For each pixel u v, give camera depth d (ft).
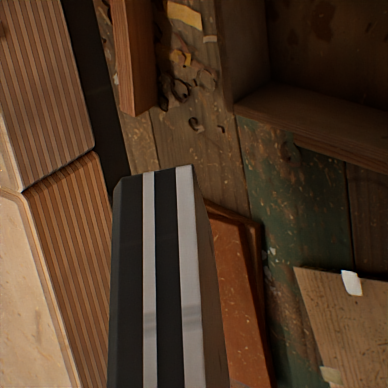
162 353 0.453
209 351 0.472
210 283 0.536
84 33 0.989
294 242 3.537
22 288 0.896
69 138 0.836
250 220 3.646
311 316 3.623
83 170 0.858
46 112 0.810
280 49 3.071
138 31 3.448
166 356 0.451
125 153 1.076
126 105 3.628
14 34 0.766
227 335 4.016
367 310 3.380
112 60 3.787
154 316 0.472
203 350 0.449
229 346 4.047
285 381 4.021
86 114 0.844
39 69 0.793
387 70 2.807
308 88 3.067
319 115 2.914
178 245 0.506
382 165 2.771
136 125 3.886
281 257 3.635
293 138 2.982
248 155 3.483
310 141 2.932
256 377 4.015
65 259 0.869
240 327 3.918
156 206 0.533
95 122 1.031
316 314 3.596
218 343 0.521
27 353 0.963
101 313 0.921
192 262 0.494
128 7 3.364
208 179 3.721
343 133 2.804
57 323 0.886
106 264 0.909
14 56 0.772
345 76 2.933
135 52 3.479
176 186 0.542
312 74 3.025
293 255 3.578
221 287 3.875
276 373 4.040
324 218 3.358
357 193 3.183
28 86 0.789
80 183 0.859
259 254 3.693
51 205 0.840
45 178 0.836
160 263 0.498
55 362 0.925
